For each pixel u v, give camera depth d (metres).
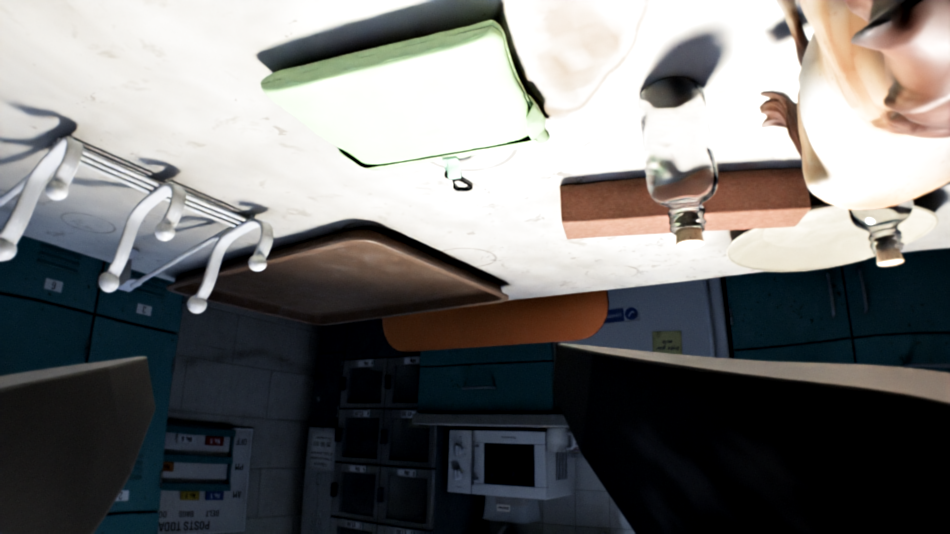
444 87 0.298
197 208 0.507
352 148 0.371
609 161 0.421
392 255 0.648
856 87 0.128
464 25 0.285
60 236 0.621
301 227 0.575
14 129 0.383
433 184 0.467
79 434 0.064
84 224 0.580
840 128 0.159
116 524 1.424
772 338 1.531
